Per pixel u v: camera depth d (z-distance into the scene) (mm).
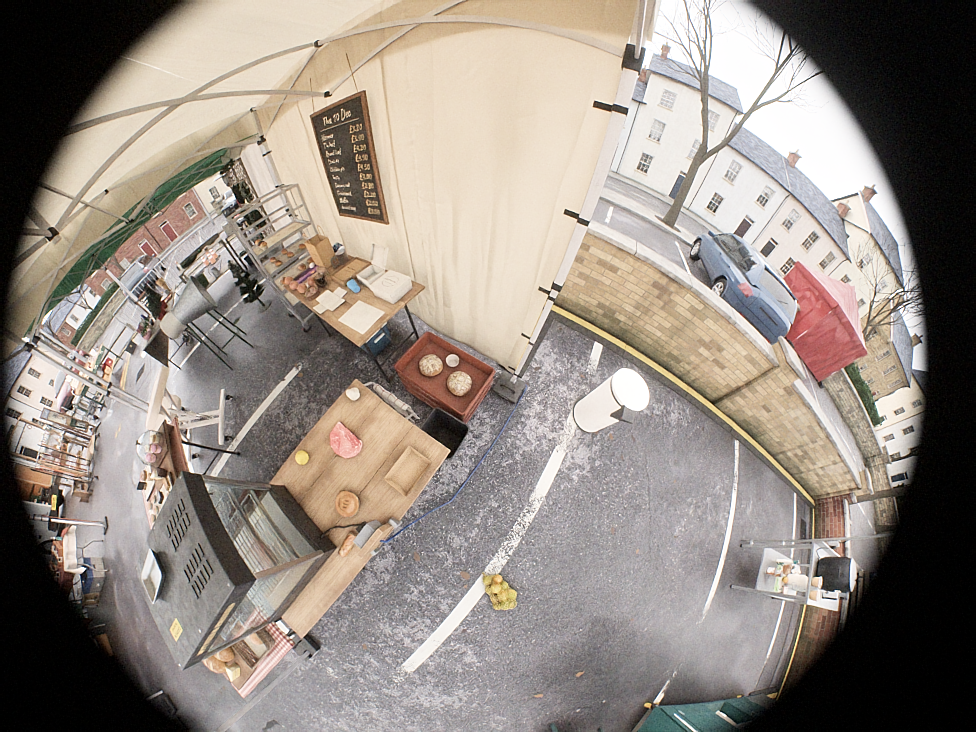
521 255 928
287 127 788
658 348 1848
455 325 1697
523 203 726
